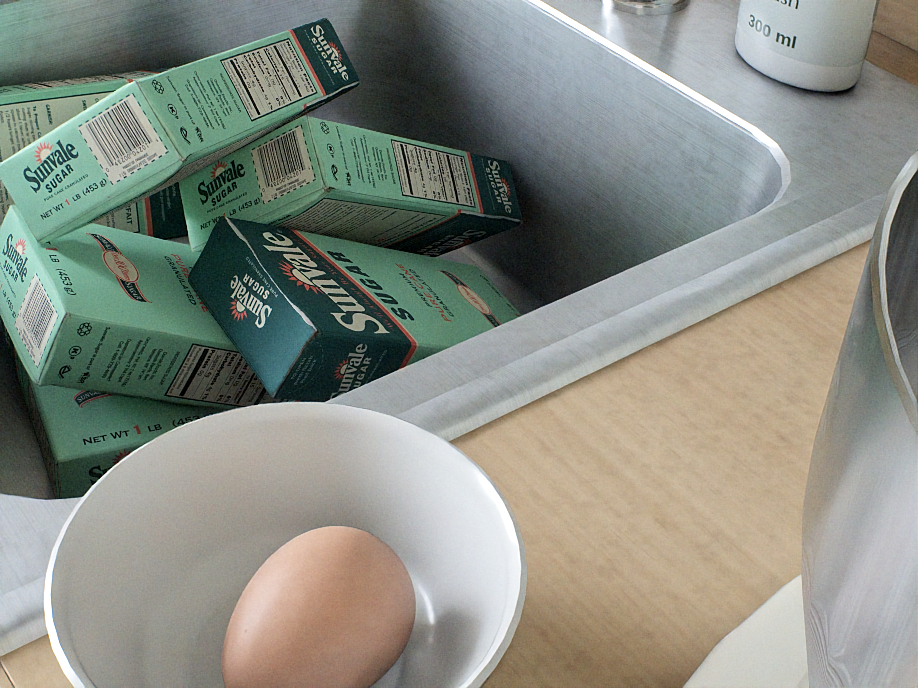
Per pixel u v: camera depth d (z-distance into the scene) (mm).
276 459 376
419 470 369
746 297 497
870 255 192
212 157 576
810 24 601
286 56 629
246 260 586
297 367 559
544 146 720
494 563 343
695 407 448
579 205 711
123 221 705
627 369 462
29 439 665
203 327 590
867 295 186
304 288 581
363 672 325
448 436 430
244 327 581
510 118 737
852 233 528
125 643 340
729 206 619
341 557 328
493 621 328
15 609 365
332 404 374
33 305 561
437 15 765
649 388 455
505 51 723
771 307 494
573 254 728
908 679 167
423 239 728
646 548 397
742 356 470
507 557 337
